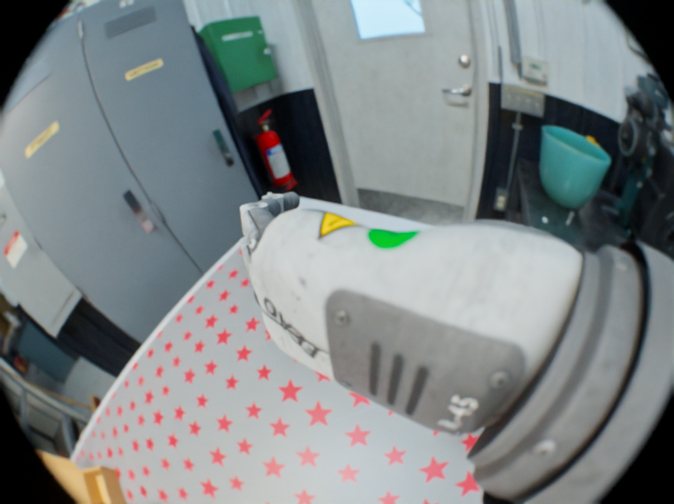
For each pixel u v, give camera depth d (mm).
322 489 209
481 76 708
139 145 485
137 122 450
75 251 371
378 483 206
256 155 1395
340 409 304
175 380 370
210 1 642
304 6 826
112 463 180
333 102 1308
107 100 332
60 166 271
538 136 730
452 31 675
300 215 59
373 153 1483
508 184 984
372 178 1640
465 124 1010
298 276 51
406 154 1355
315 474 229
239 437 281
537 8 291
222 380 365
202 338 443
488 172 1037
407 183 1506
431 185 1410
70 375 1106
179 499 168
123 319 542
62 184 293
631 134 219
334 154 1522
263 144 1249
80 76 209
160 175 581
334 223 54
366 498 190
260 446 269
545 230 525
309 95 1295
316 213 59
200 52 579
